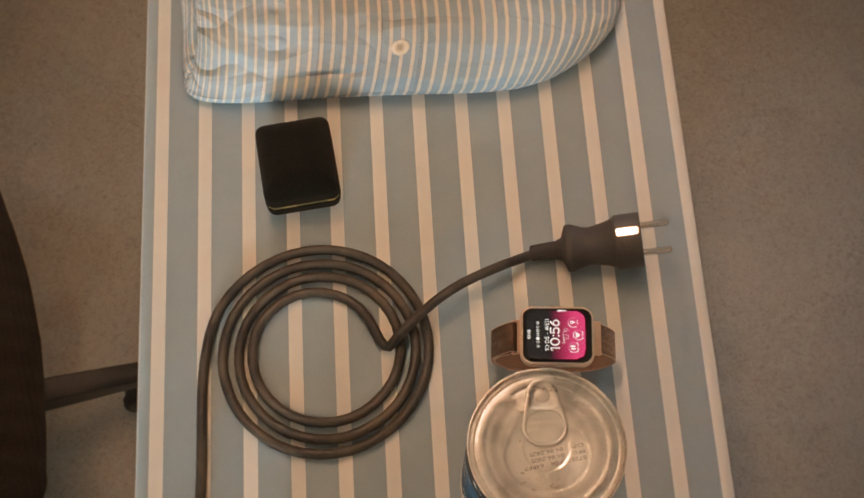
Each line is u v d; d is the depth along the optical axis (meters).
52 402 1.571
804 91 1.875
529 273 0.839
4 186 1.817
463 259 0.842
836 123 1.856
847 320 1.746
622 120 0.880
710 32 1.911
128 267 1.773
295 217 0.853
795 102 1.868
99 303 1.753
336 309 0.830
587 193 0.860
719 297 1.758
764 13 1.923
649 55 0.899
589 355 0.763
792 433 1.689
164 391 0.810
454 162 0.868
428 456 0.795
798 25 1.915
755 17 1.920
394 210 0.855
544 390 0.696
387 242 0.847
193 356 0.818
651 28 0.907
